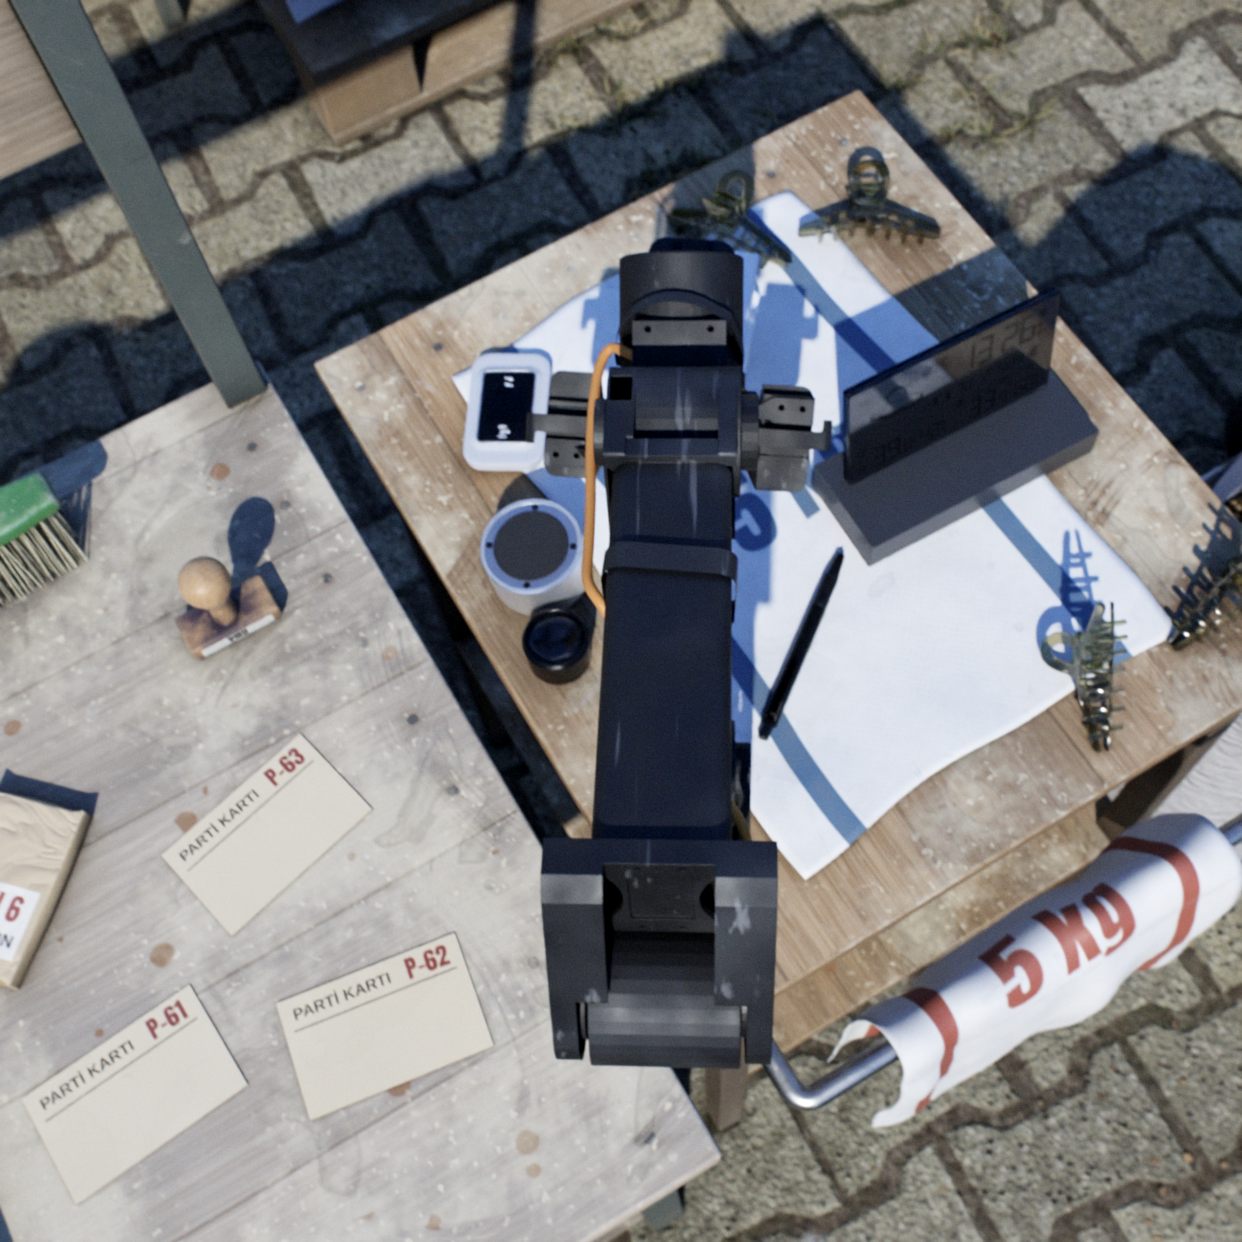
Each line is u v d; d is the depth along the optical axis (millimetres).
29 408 2036
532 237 2113
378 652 981
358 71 2099
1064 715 982
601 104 2202
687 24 2256
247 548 1018
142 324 2086
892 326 1108
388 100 2171
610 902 594
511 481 1075
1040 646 1000
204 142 2211
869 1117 1610
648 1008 584
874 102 2173
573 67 2234
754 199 1166
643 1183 840
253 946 906
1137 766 965
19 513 969
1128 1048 1628
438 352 1123
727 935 554
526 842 924
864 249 1141
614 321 1124
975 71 2191
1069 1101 1606
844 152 1180
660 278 739
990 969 997
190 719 969
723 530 643
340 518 1024
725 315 736
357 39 2084
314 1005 889
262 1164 855
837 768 972
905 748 976
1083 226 2072
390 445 1092
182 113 2236
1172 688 986
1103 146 2126
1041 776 966
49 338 2082
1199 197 2079
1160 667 992
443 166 2170
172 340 2070
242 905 916
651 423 678
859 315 1114
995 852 947
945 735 976
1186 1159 1575
